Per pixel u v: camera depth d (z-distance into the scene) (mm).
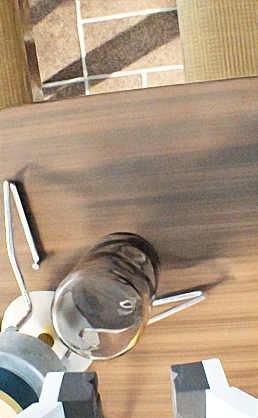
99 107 255
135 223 265
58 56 1006
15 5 556
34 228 275
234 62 503
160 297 272
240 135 247
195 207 258
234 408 103
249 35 494
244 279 262
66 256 275
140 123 254
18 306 259
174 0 945
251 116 244
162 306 272
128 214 265
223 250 260
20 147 267
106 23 976
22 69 562
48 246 276
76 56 1000
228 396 108
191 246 263
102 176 263
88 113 257
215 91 244
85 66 1001
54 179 267
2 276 285
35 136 264
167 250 265
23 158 268
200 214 258
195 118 249
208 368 122
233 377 275
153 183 259
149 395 286
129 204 263
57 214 271
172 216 261
